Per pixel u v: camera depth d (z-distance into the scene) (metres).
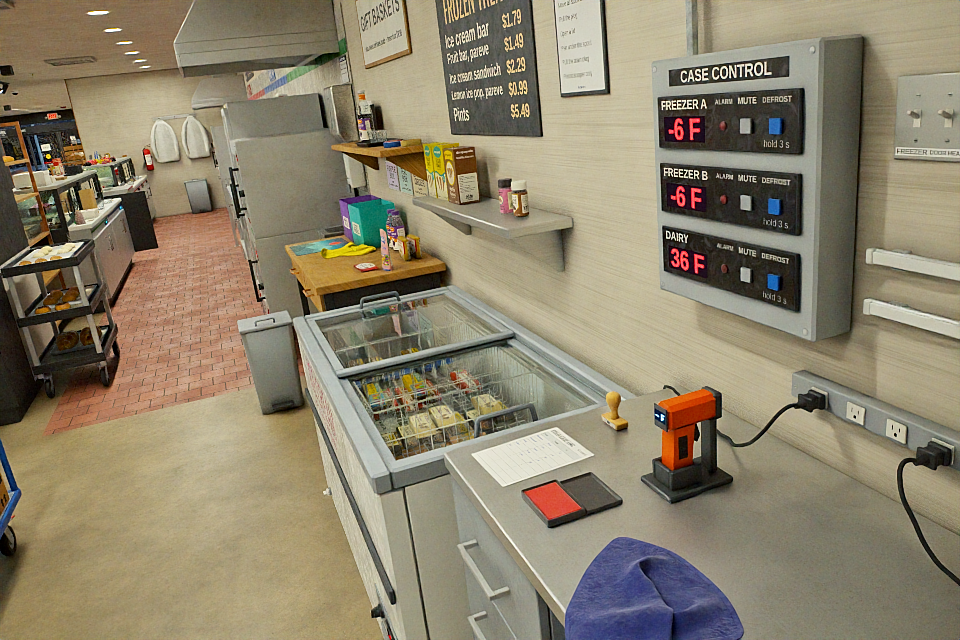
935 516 1.064
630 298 1.769
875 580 0.959
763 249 1.161
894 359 1.076
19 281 4.885
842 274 1.101
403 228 3.452
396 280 3.097
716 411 1.206
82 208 7.614
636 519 1.158
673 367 1.653
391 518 1.558
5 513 2.759
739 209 1.195
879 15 0.977
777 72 1.063
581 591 1.004
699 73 1.227
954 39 0.887
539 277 2.265
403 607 1.628
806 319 1.116
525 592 1.148
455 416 2.224
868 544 1.031
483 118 2.400
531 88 2.016
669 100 1.308
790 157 1.076
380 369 2.203
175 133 13.703
